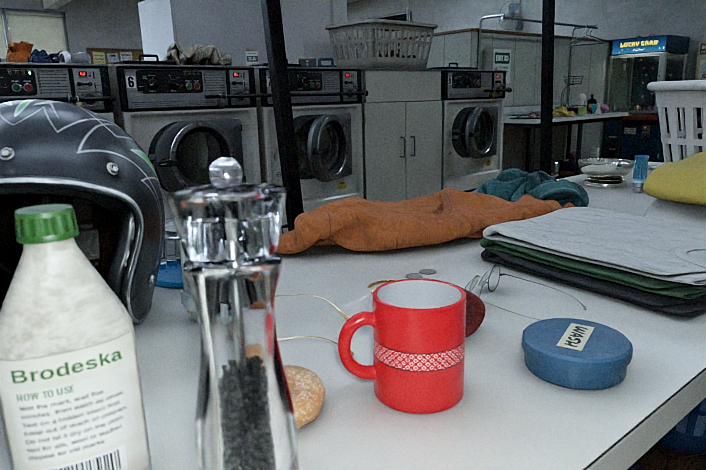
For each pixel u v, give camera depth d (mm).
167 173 2540
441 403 470
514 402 486
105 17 9947
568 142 7016
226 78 2712
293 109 2991
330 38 3504
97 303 336
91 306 334
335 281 815
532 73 6397
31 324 318
